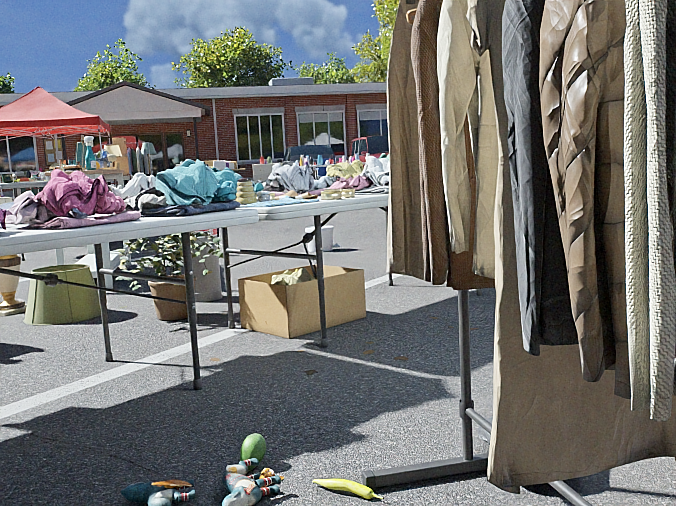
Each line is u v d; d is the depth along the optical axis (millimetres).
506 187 986
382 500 1532
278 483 1579
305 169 3267
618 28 725
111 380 2535
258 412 2123
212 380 2470
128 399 2311
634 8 630
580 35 713
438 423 1959
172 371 2608
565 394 1053
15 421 2158
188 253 2309
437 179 1203
